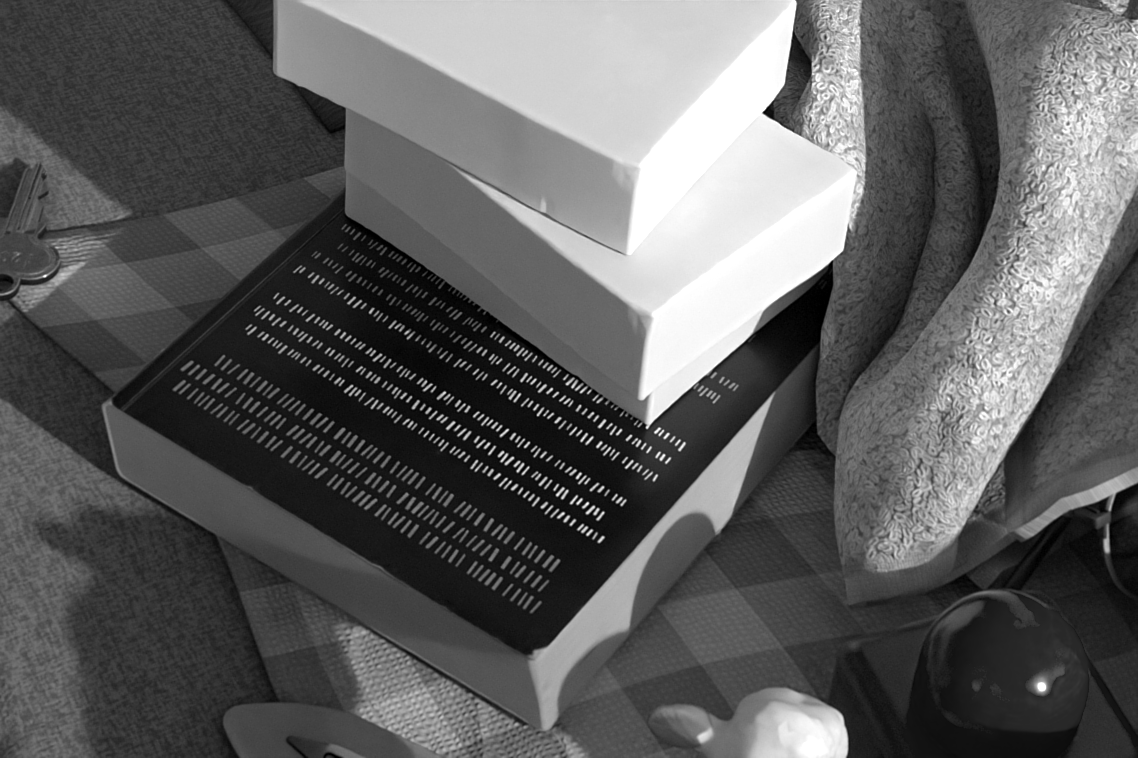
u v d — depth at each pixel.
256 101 0.760
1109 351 0.654
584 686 0.630
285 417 0.652
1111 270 0.654
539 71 0.627
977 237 0.689
